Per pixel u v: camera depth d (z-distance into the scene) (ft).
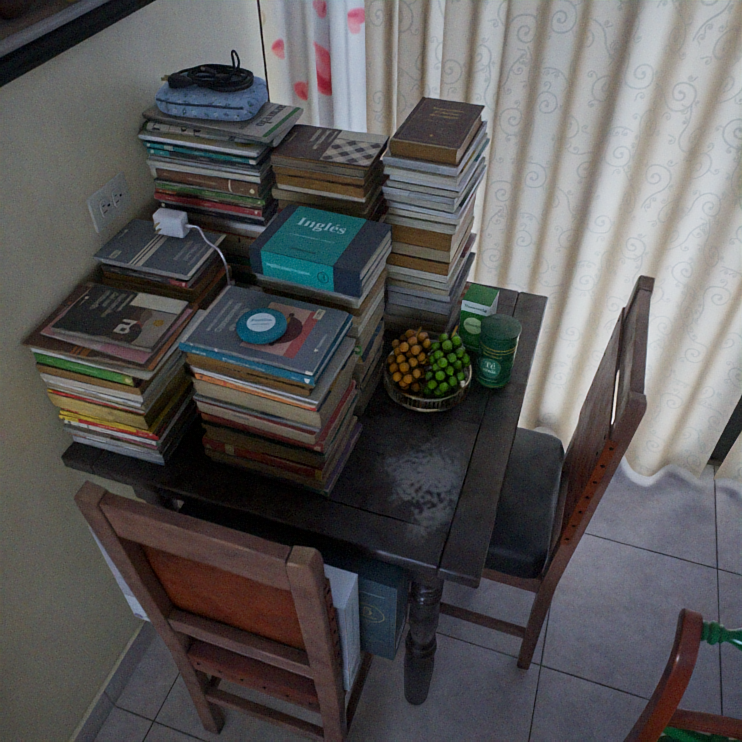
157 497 4.610
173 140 4.202
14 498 3.986
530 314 5.139
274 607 3.608
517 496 5.046
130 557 3.518
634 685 5.731
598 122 5.024
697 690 5.698
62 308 3.881
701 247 5.638
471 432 4.302
